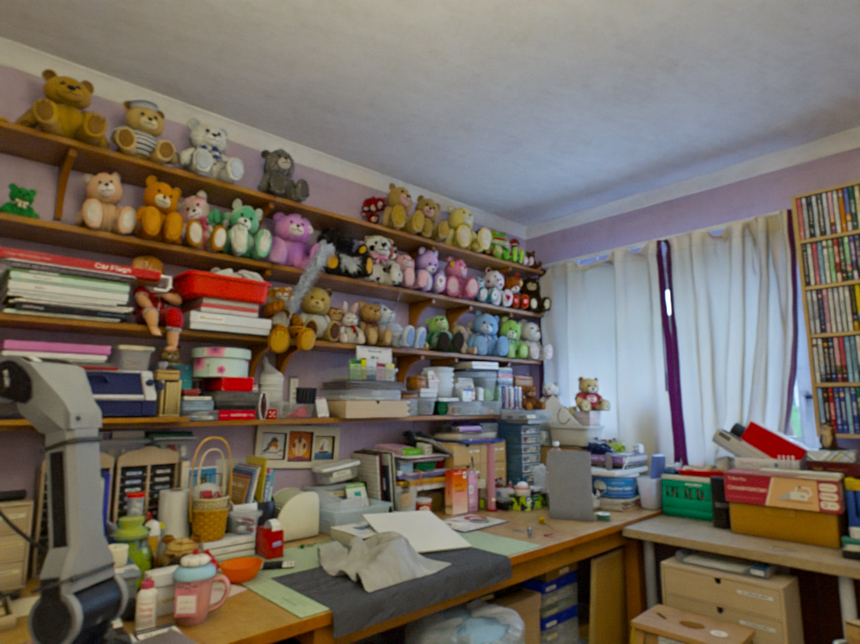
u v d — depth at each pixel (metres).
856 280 2.216
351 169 2.710
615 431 3.017
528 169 2.772
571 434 2.895
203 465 2.080
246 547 1.829
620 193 3.090
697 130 2.379
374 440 2.644
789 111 2.224
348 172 2.703
